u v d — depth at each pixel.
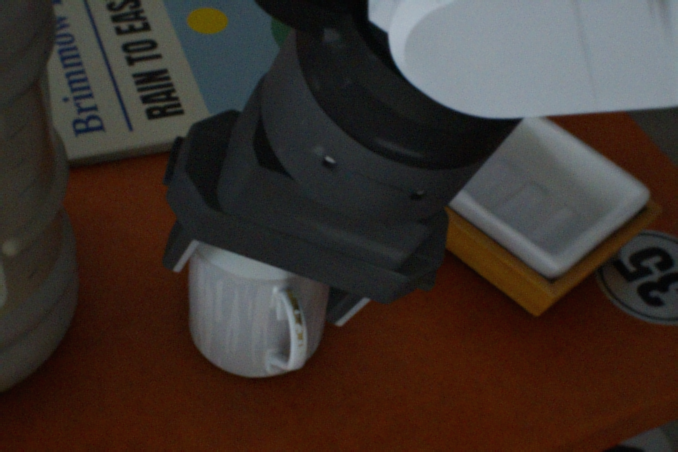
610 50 0.382
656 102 0.398
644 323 0.722
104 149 0.762
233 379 0.672
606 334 0.714
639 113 1.999
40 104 0.561
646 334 0.717
